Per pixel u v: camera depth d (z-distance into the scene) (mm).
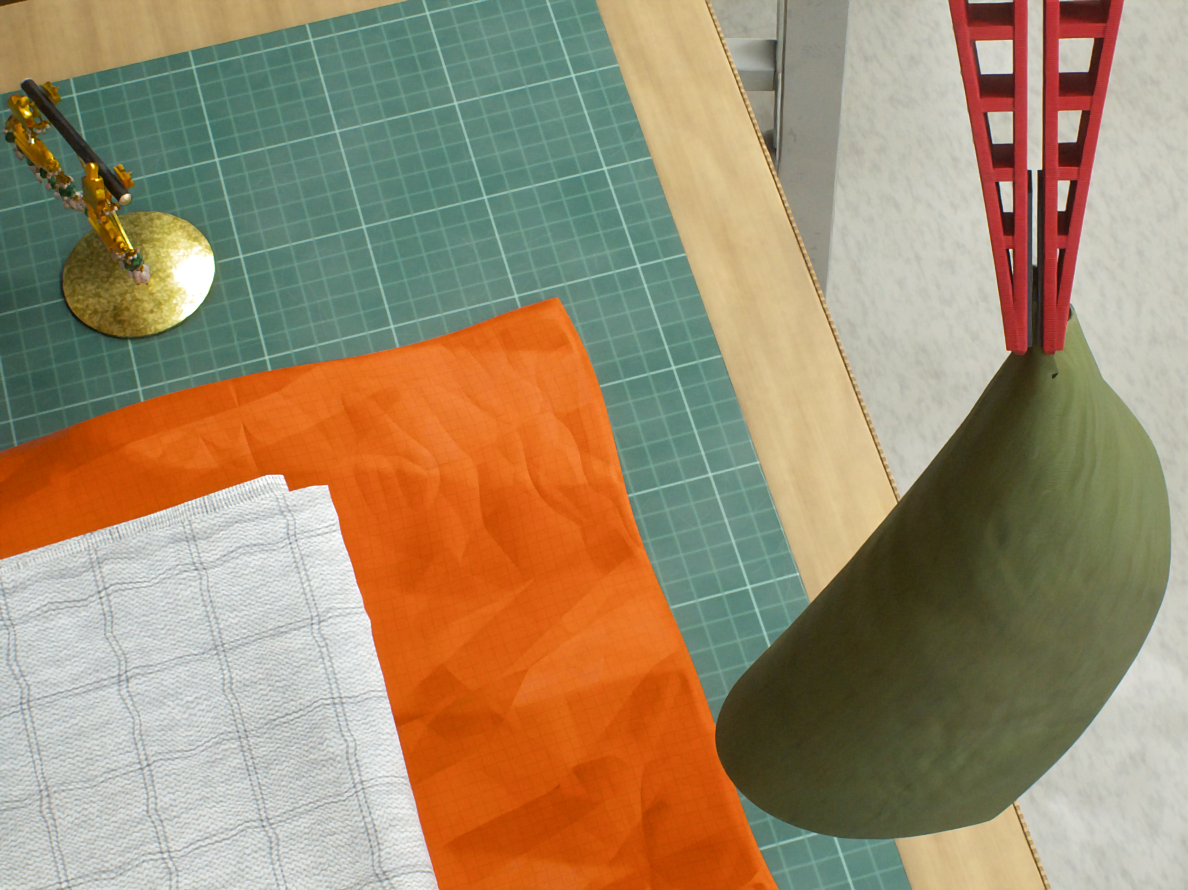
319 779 798
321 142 942
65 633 827
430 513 864
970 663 559
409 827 790
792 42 1284
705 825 808
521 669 835
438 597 849
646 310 904
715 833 807
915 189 1941
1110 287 1896
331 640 824
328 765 799
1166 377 1857
